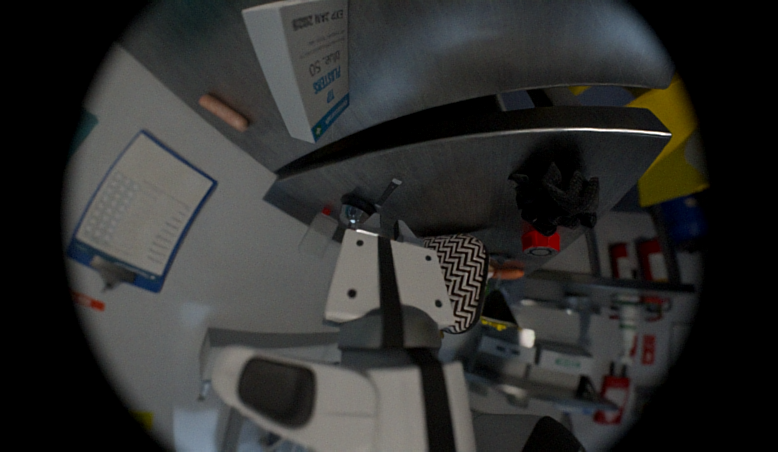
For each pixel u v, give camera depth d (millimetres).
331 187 300
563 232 167
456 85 103
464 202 200
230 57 109
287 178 339
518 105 648
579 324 590
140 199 163
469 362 708
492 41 66
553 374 480
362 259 113
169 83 142
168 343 181
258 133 245
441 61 91
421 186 203
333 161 230
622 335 268
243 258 378
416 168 175
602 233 724
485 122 116
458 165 149
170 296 212
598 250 703
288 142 248
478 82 95
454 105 468
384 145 176
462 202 202
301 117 101
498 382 528
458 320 187
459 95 110
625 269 485
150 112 151
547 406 437
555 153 92
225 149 318
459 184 173
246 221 384
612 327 451
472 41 71
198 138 258
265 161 351
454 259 233
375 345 65
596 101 402
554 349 521
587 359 375
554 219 118
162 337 173
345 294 89
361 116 162
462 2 52
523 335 631
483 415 72
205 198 287
